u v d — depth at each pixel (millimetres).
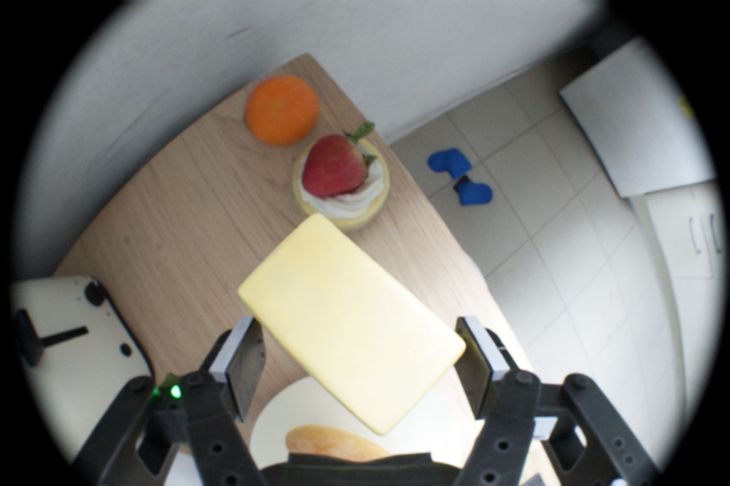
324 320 107
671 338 1202
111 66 143
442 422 269
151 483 56
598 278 1126
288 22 242
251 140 263
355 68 423
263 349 121
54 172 172
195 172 258
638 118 758
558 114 1102
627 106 773
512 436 55
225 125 260
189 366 259
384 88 567
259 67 288
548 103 1097
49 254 243
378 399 99
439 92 805
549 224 1094
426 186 1041
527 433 55
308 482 52
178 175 256
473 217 1059
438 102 908
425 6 333
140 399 66
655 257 1140
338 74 413
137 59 159
